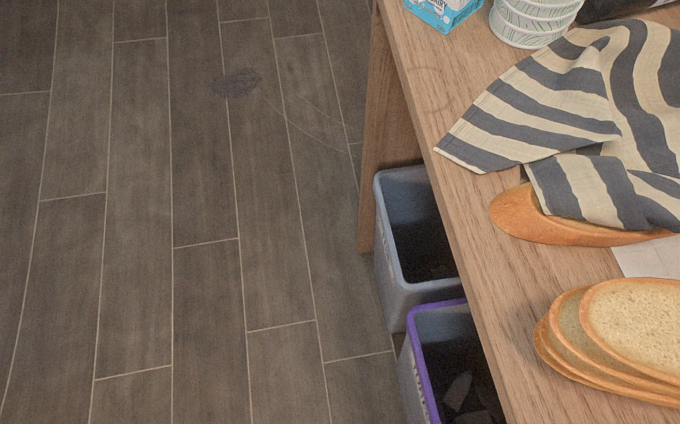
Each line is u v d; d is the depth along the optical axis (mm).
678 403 299
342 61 1707
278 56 1718
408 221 1118
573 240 376
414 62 478
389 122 811
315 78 1672
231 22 1794
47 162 1509
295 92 1643
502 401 350
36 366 1233
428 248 1293
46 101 1619
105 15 1804
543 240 383
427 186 982
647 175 383
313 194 1457
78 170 1496
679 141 415
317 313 1287
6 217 1423
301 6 1833
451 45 488
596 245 381
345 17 1807
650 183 375
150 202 1445
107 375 1220
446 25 484
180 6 1830
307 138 1554
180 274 1340
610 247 386
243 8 1827
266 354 1239
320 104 1619
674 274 376
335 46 1740
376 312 1288
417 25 501
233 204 1441
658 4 489
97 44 1738
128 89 1645
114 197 1453
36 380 1218
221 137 1555
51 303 1305
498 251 384
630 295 284
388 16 509
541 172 396
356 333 1263
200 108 1609
